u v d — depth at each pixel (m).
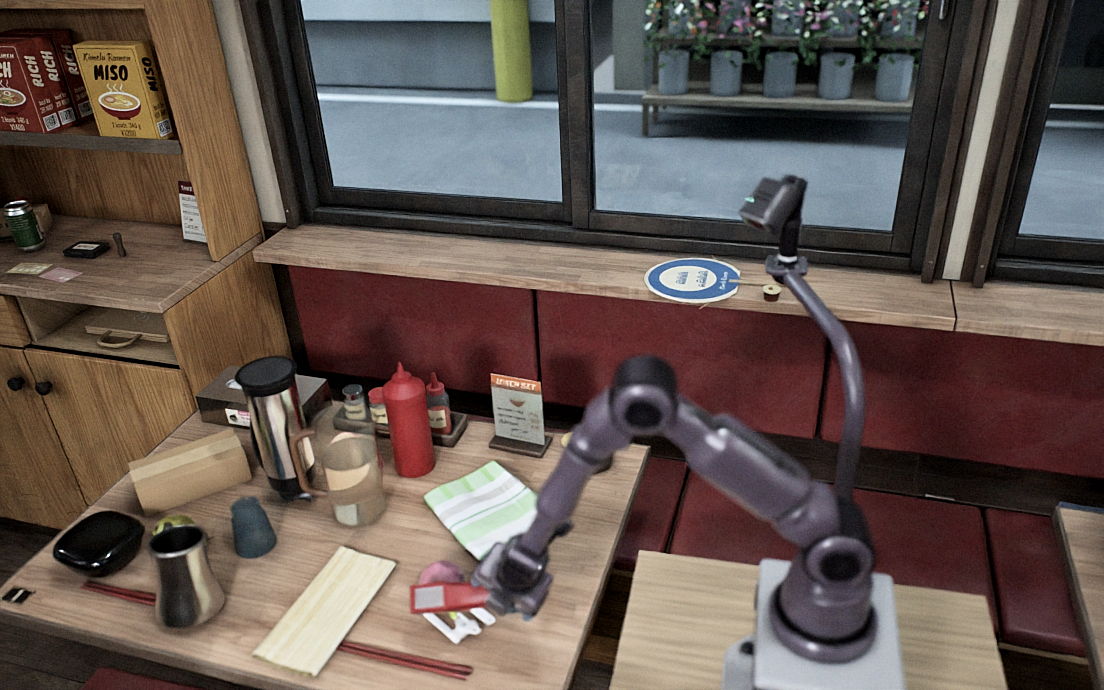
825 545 0.996
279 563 1.523
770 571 1.190
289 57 2.095
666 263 1.954
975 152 1.691
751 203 1.294
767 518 0.998
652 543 1.901
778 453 0.985
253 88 2.105
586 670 2.148
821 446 2.104
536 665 1.311
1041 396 1.837
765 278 1.873
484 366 2.246
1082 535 1.485
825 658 1.052
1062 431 1.862
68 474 2.406
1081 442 1.862
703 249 1.988
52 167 2.400
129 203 2.381
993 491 1.996
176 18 1.913
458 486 1.650
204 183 2.061
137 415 2.187
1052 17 1.561
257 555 1.543
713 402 2.091
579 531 1.554
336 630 1.376
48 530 2.651
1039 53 1.593
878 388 1.942
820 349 1.936
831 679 1.038
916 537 1.878
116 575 1.518
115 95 1.993
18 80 2.058
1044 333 1.653
